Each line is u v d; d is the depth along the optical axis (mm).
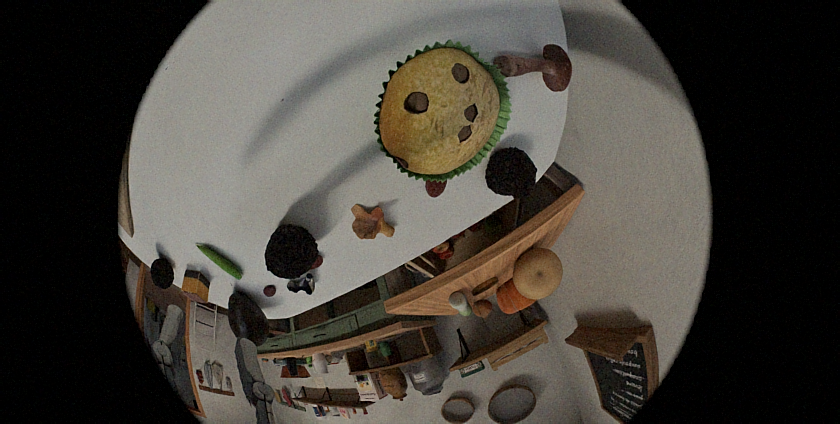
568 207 235
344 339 876
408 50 67
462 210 189
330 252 165
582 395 345
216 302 155
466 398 844
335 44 54
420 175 98
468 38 67
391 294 303
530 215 537
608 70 70
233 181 77
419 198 153
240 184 81
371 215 141
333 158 100
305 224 129
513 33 64
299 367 1155
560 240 406
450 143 76
